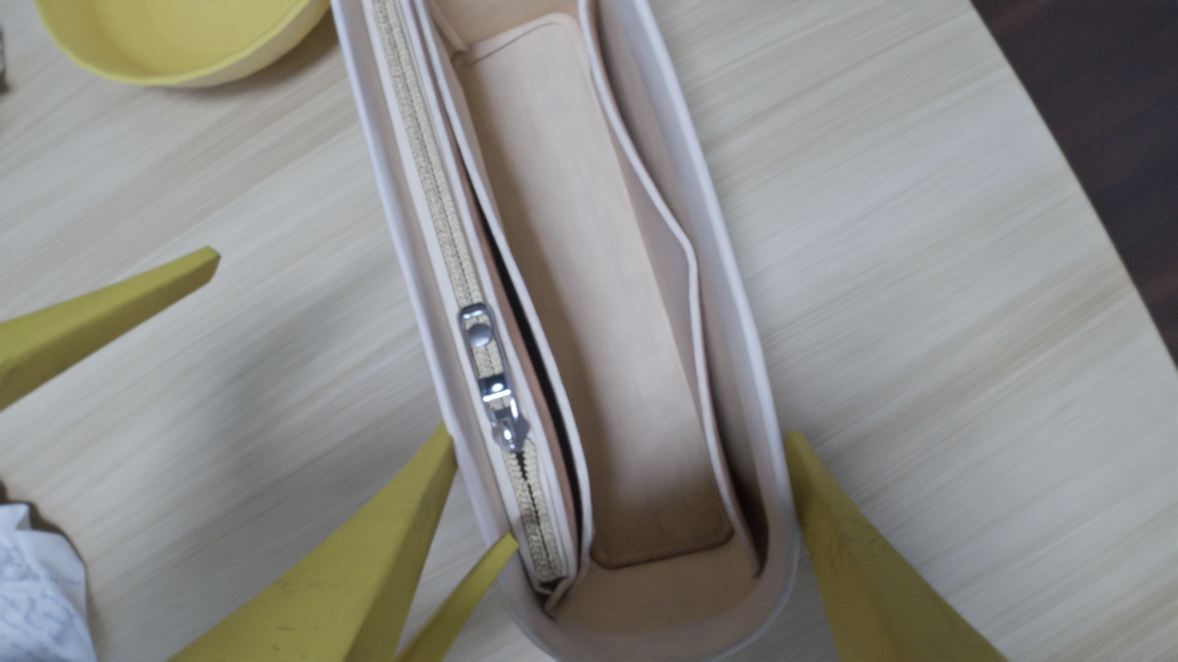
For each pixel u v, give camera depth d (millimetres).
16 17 336
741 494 268
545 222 313
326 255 320
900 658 124
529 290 312
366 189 321
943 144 309
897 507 303
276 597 124
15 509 315
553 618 207
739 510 226
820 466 191
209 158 326
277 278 321
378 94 211
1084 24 1019
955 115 309
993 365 303
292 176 323
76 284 326
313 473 316
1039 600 297
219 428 319
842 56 313
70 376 324
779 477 187
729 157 313
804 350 308
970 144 308
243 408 319
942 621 132
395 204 200
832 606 159
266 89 326
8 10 336
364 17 216
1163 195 1001
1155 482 297
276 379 319
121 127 329
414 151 211
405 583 149
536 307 311
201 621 316
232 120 326
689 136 193
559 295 311
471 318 207
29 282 328
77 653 316
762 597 198
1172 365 299
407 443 315
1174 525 295
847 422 306
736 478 269
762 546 233
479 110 317
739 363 200
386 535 146
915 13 312
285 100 325
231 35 321
